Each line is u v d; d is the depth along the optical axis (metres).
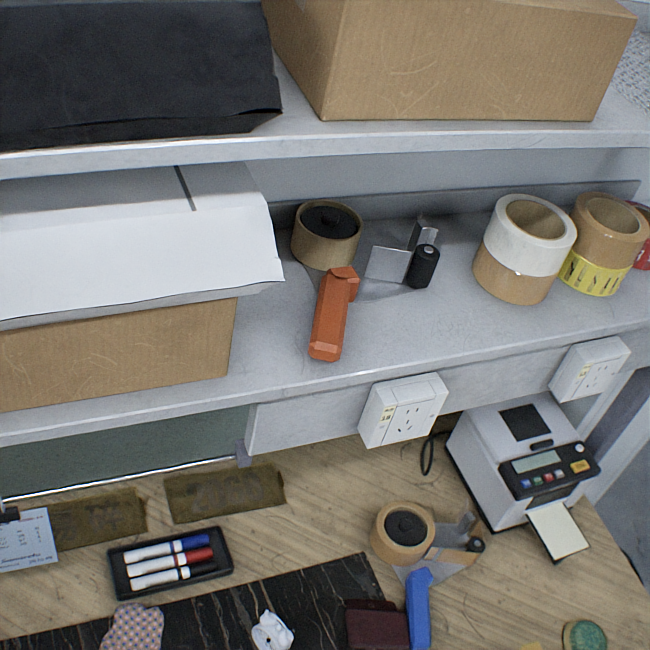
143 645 1.020
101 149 0.482
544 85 0.609
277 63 0.618
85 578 1.082
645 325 0.975
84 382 0.676
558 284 0.976
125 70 0.448
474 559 1.212
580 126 0.652
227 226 0.599
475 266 0.948
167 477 1.242
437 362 0.835
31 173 0.472
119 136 0.483
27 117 0.438
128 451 1.183
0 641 0.980
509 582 1.222
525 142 0.629
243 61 0.477
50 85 0.432
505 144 0.622
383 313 0.866
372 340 0.831
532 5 0.544
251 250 0.625
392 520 1.216
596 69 0.616
